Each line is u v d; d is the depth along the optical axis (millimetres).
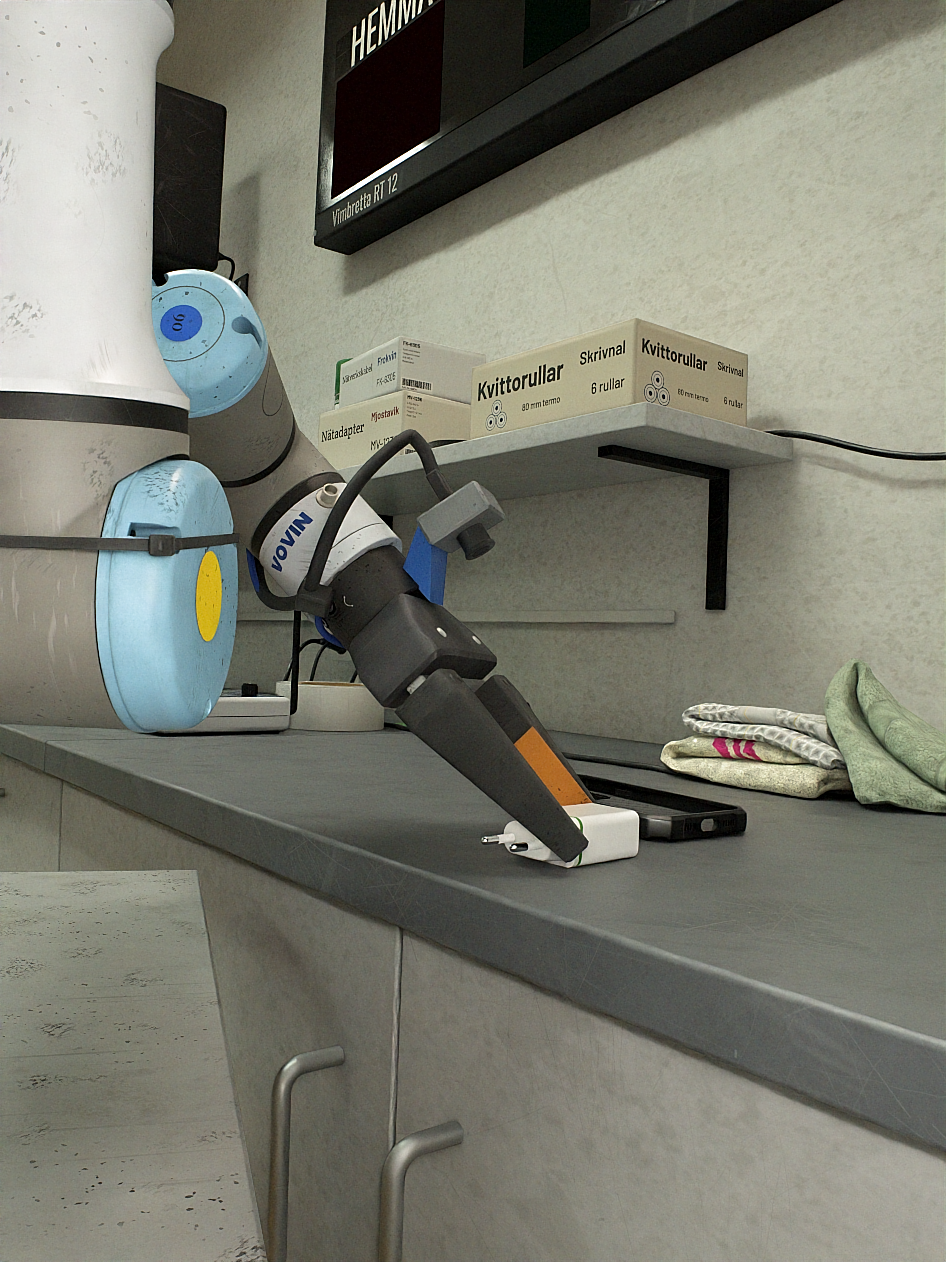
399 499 1429
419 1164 485
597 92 1200
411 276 1609
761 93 1085
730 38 1077
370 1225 516
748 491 1082
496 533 1415
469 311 1485
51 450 297
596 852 484
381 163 1548
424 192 1494
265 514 522
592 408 977
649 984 350
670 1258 362
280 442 506
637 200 1226
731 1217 342
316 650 1797
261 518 522
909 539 936
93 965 424
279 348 1960
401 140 1506
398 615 482
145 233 328
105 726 329
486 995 451
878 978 322
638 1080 378
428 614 501
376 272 1692
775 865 498
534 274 1373
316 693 1156
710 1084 352
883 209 967
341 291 1782
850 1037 289
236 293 438
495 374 1097
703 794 747
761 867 492
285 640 1889
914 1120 273
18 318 300
